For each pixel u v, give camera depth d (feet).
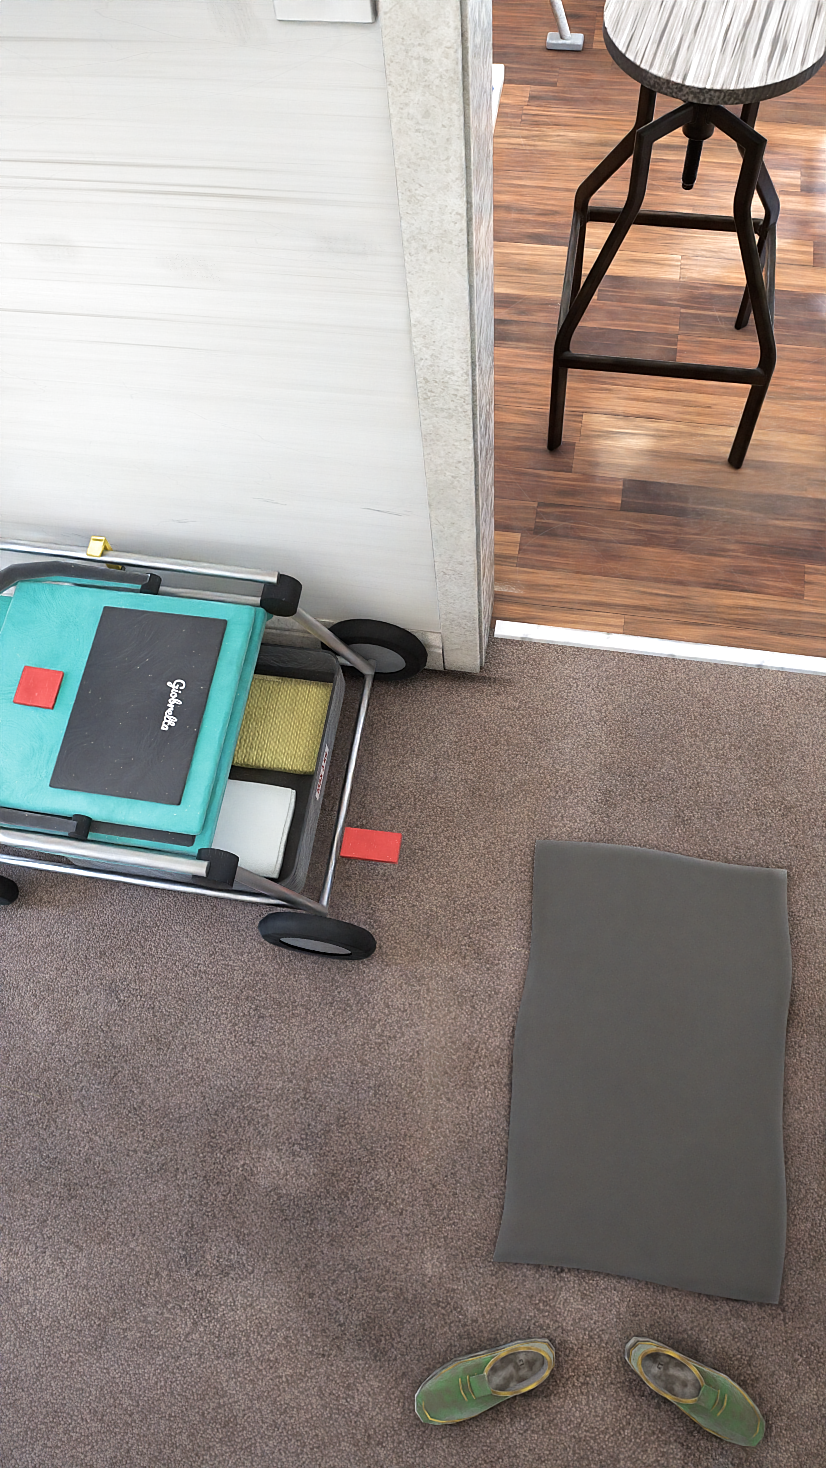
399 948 5.834
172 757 5.057
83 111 3.267
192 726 5.113
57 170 3.498
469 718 6.332
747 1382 4.921
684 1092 5.421
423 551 5.363
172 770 5.032
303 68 3.020
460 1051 5.602
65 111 3.276
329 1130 5.491
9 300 4.127
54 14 2.971
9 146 3.433
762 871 5.830
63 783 5.043
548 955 5.732
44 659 5.343
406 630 6.001
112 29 2.991
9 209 3.689
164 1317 5.195
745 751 6.139
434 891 5.944
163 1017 5.771
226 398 4.487
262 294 3.891
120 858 4.866
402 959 5.809
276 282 3.824
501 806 6.109
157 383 4.466
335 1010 5.727
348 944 5.345
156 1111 5.582
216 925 5.949
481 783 6.171
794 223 7.683
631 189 5.443
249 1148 5.481
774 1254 5.097
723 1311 5.046
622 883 5.857
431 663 6.404
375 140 3.208
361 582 5.757
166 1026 5.751
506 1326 5.085
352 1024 5.692
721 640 6.421
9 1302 5.262
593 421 7.104
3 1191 5.472
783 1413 4.860
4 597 5.529
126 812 4.997
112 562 5.491
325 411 4.463
